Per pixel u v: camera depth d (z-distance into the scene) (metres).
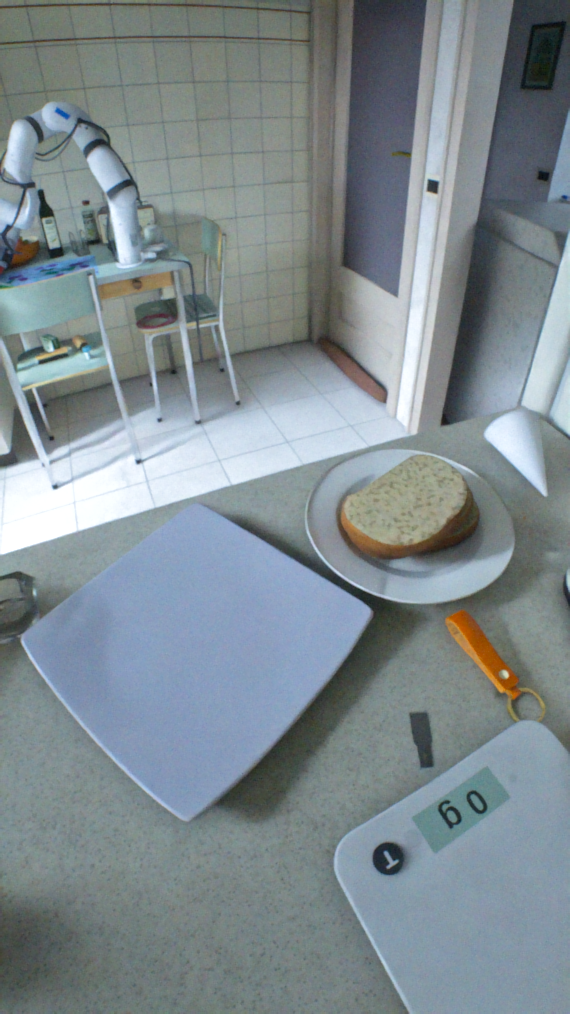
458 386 1.973
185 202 2.023
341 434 2.101
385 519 0.395
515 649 0.357
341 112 1.886
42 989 0.198
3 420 1.867
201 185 2.001
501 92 2.168
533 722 0.295
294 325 2.711
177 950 0.216
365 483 0.483
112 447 2.038
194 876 0.244
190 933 0.222
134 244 1.558
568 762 0.273
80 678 0.323
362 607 0.367
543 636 0.364
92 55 1.502
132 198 1.401
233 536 0.426
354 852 0.241
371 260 2.123
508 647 0.358
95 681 0.323
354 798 0.279
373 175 1.877
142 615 0.369
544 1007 0.184
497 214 1.469
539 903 0.217
